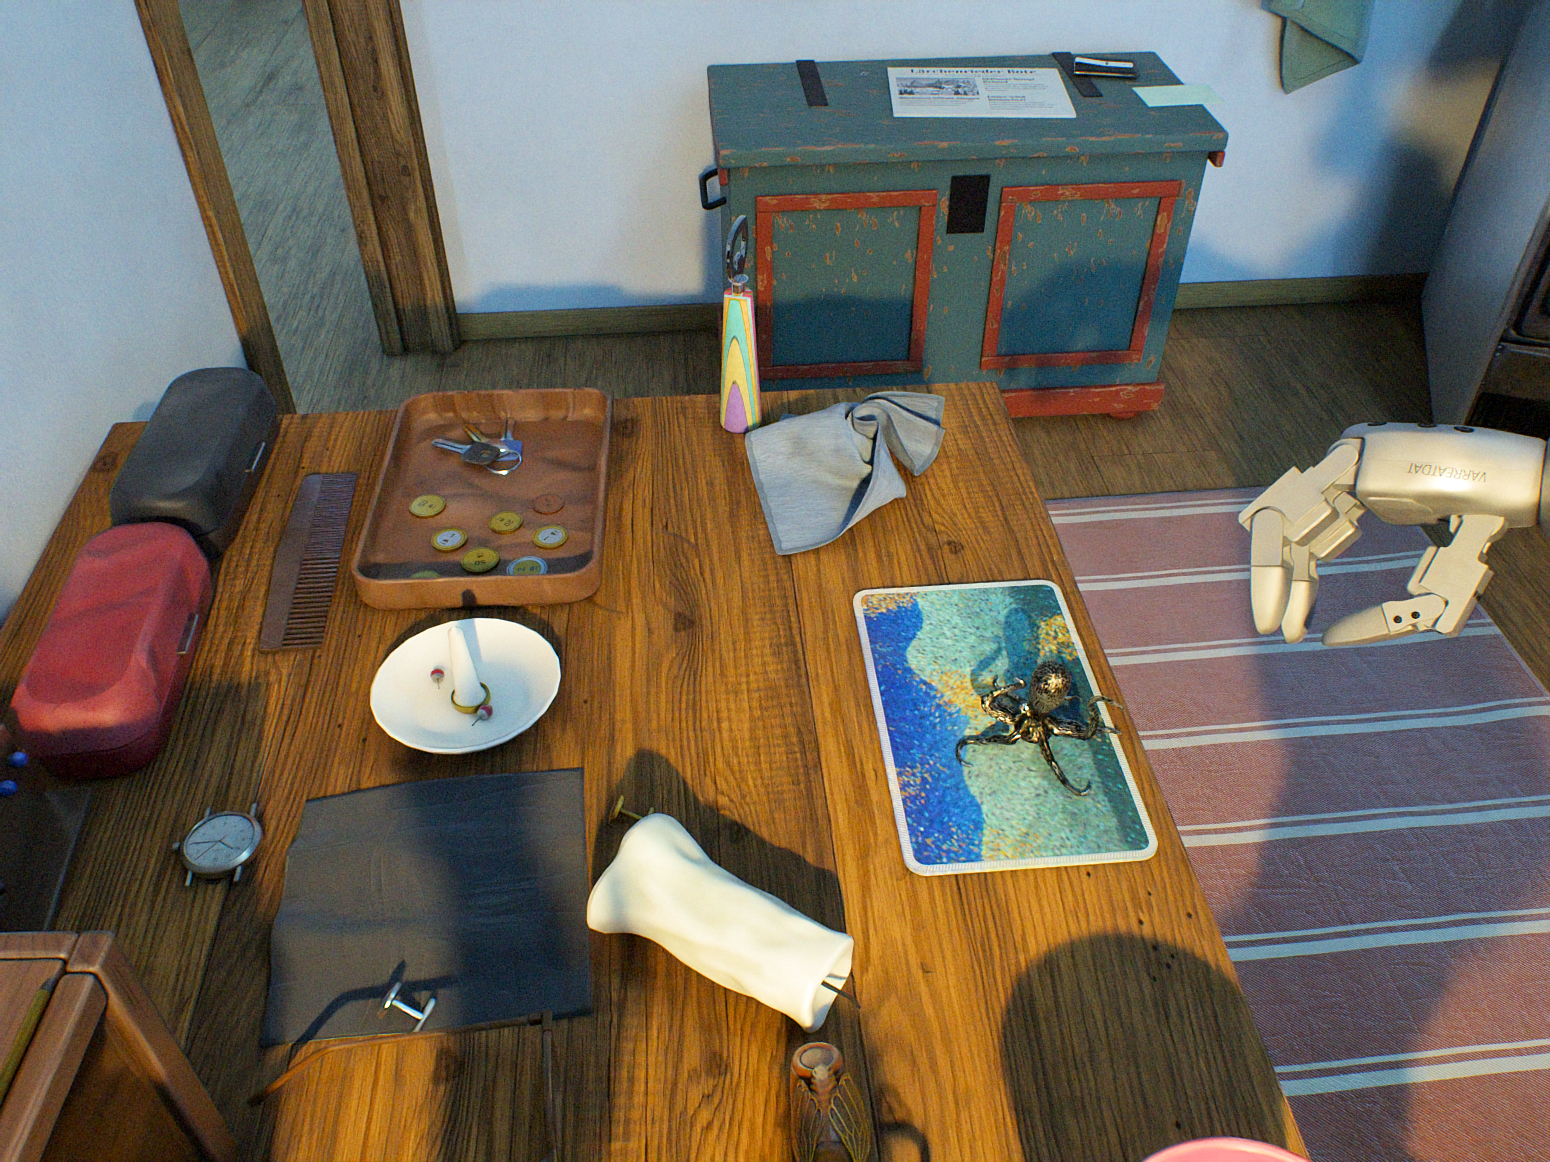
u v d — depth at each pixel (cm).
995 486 87.3
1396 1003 140.8
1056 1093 54.6
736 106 199.7
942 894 62.2
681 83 222.0
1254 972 143.7
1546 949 145.9
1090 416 229.5
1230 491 210.9
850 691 72.6
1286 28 217.6
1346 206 248.2
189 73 114.2
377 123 217.7
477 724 70.1
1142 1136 53.2
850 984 58.5
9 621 77.1
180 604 72.2
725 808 66.3
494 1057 55.9
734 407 90.7
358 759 68.8
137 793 67.1
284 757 68.9
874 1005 57.7
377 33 206.9
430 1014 57.0
